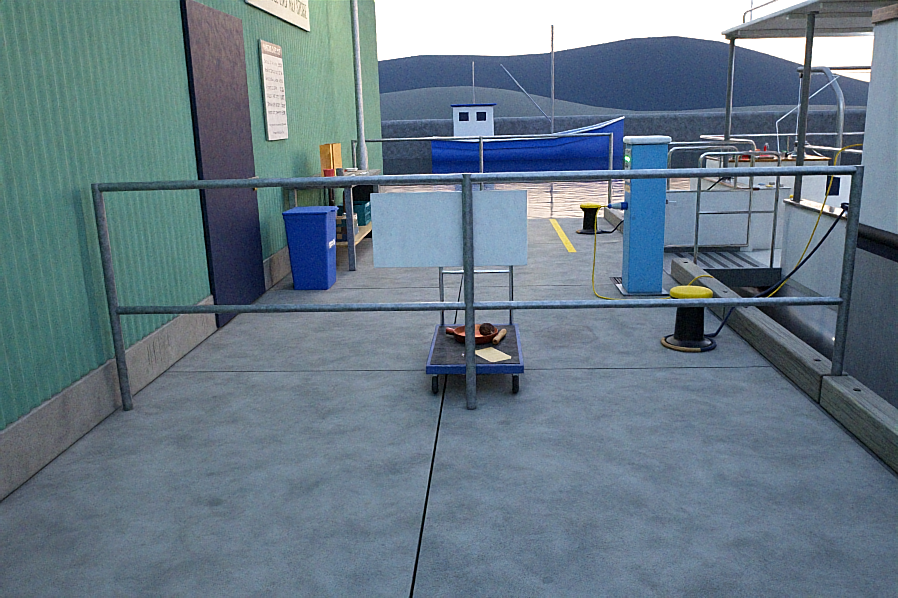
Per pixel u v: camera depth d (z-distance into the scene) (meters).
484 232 3.259
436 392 3.612
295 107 6.966
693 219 6.997
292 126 6.858
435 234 3.272
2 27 2.727
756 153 5.848
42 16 2.985
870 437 2.880
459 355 3.676
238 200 5.241
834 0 5.146
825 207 5.398
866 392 3.089
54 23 3.066
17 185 2.834
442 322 4.216
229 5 5.184
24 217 2.872
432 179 3.172
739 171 3.097
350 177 3.196
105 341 3.475
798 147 5.764
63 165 3.134
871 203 4.589
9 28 2.777
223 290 4.922
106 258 3.336
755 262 6.540
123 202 3.646
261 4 5.845
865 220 4.668
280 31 6.501
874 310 4.555
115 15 3.604
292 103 6.876
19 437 2.783
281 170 6.497
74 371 3.201
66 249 3.149
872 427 2.864
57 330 3.077
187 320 4.375
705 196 6.938
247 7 5.600
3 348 2.718
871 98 4.561
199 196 4.612
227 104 5.037
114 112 3.583
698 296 4.100
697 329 4.190
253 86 5.739
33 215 2.936
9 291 2.780
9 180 2.773
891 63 4.319
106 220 3.317
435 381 3.588
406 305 3.321
